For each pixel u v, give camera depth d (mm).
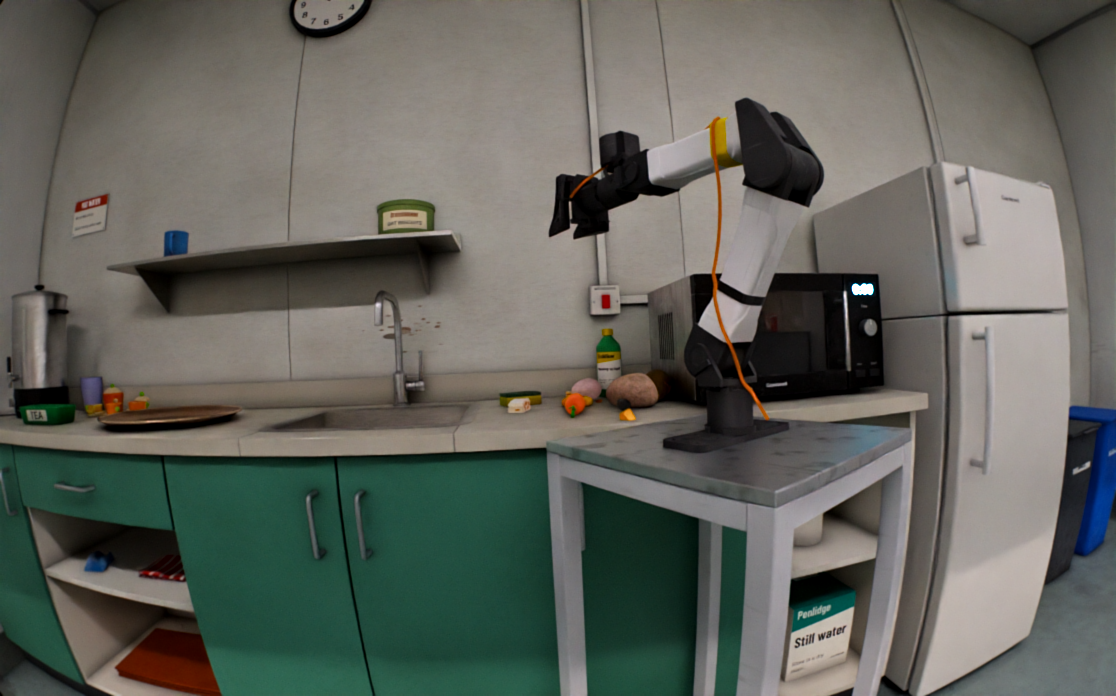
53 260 1322
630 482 577
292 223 1431
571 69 1517
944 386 1016
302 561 873
